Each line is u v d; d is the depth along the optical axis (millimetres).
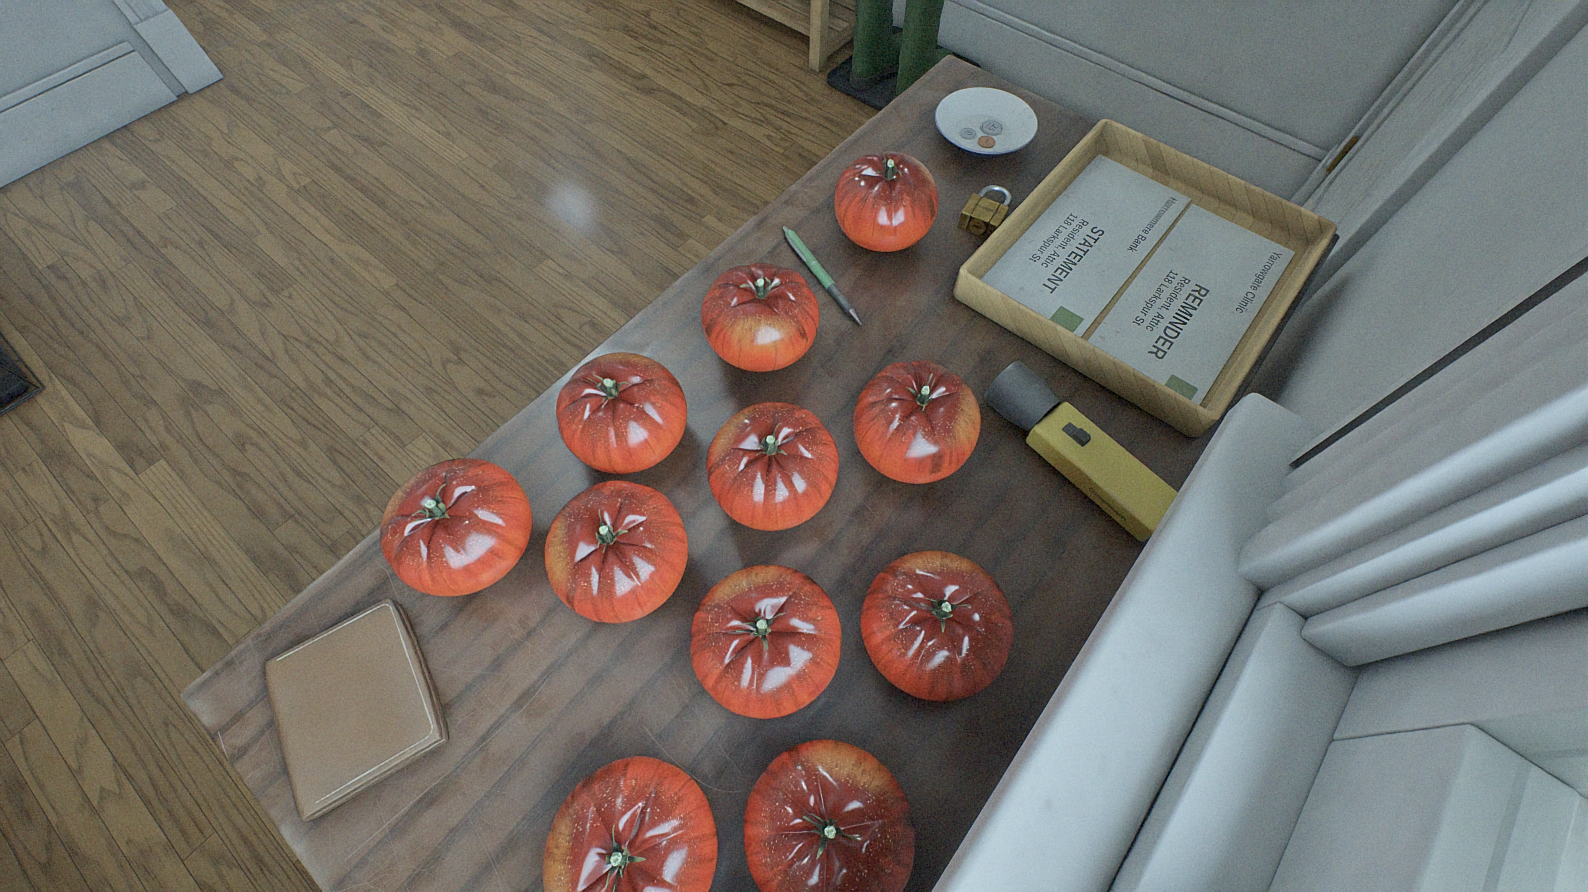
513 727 456
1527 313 252
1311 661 312
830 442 489
